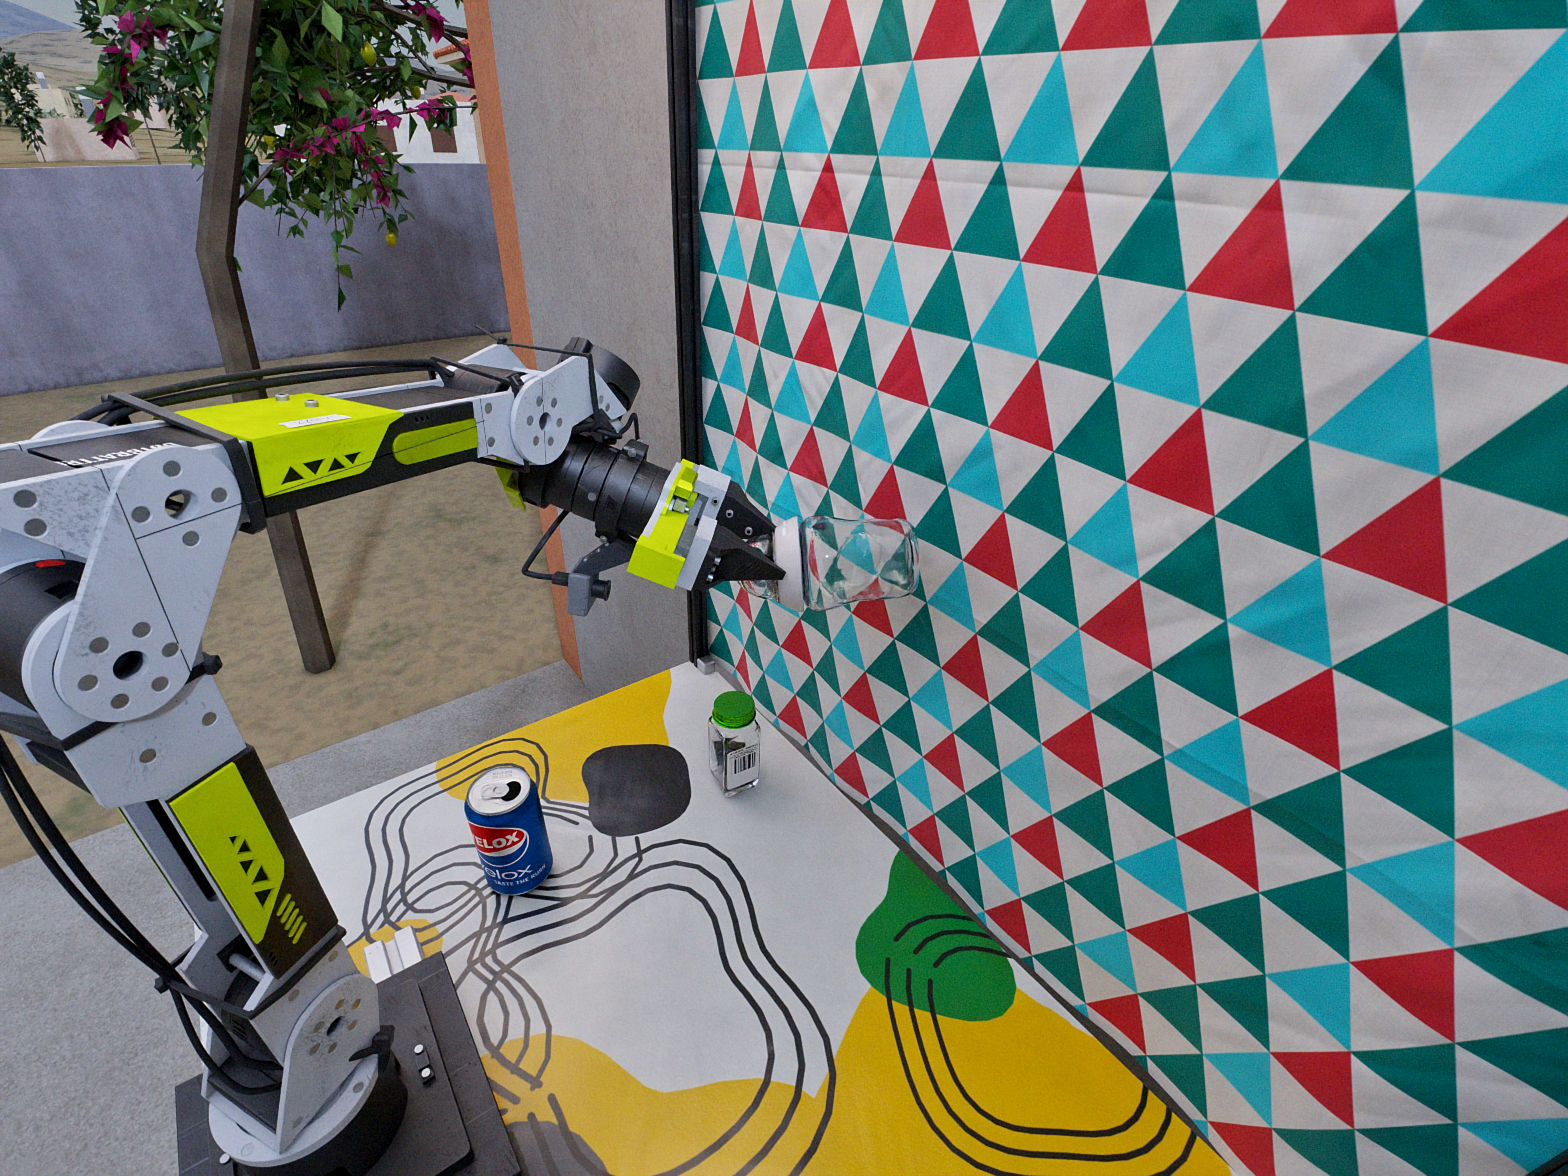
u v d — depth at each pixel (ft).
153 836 1.081
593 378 1.531
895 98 1.534
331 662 7.341
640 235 3.622
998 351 1.538
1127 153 1.201
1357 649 1.140
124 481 0.785
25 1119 3.723
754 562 1.629
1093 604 1.518
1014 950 2.076
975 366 1.598
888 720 2.274
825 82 1.679
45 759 0.888
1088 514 1.471
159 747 0.903
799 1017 1.902
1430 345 0.946
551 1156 1.605
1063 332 1.401
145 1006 4.296
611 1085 1.740
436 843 2.329
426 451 1.176
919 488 1.848
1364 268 0.978
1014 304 1.471
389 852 2.290
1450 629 1.028
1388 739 1.138
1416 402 0.979
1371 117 0.921
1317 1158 1.432
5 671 0.773
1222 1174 1.610
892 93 1.537
